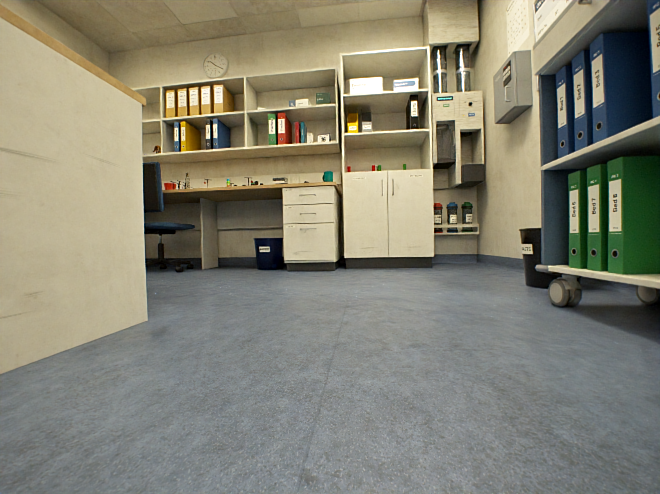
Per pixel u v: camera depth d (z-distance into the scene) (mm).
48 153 643
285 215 2453
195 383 512
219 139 2951
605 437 341
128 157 879
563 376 503
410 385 492
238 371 560
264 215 3122
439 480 291
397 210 2567
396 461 320
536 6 1777
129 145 883
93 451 337
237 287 1652
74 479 293
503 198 2355
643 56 765
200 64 3228
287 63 3111
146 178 2446
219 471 309
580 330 749
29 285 601
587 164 959
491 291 1356
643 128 644
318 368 569
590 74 854
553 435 351
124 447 345
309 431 376
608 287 1311
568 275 973
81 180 725
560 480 282
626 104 775
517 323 833
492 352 625
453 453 329
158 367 581
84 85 730
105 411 422
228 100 3032
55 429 377
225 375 543
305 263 2513
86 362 605
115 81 828
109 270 807
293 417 408
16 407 428
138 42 3202
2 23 545
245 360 613
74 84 703
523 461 311
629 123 775
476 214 2925
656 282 623
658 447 317
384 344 694
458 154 2645
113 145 824
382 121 2995
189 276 2269
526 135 1989
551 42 932
